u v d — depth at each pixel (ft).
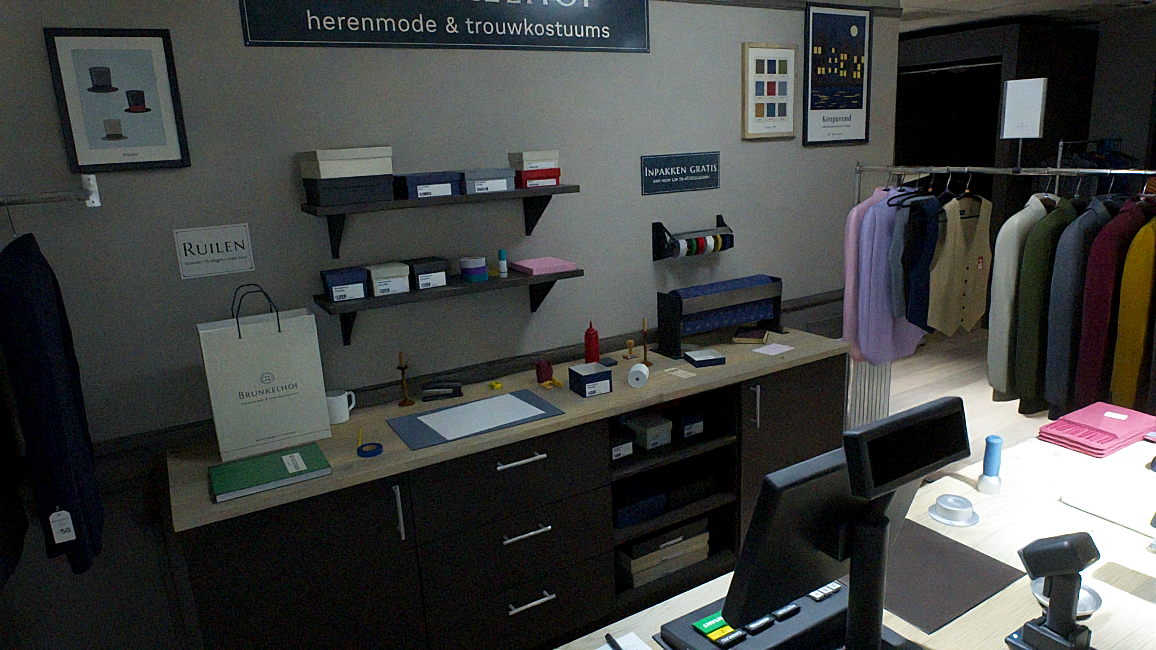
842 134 11.597
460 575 7.476
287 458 6.866
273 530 6.404
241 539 6.275
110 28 6.463
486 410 8.059
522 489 7.671
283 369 7.182
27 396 5.107
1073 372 8.341
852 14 11.231
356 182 7.167
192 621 7.859
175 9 6.759
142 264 7.010
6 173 6.333
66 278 6.709
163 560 7.575
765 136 10.692
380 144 7.967
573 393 8.509
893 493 3.121
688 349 10.028
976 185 25.321
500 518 7.597
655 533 9.126
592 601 8.455
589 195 9.444
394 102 7.960
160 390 7.293
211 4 6.902
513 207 8.924
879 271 10.516
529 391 8.621
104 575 7.327
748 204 10.878
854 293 10.681
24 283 5.123
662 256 10.082
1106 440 5.878
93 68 6.464
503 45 8.464
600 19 9.044
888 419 2.957
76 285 6.760
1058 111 20.443
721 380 8.768
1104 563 4.457
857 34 11.365
